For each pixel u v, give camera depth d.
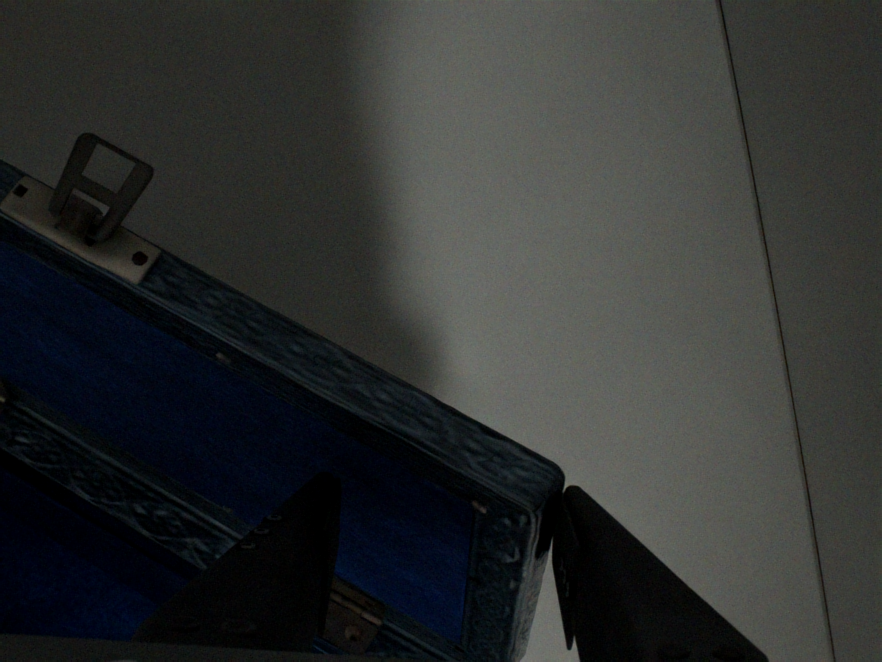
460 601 0.337
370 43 0.500
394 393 0.284
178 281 0.293
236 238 0.505
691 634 0.224
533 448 0.516
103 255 0.294
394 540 0.327
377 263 0.508
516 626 0.332
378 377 0.285
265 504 0.356
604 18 0.503
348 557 0.354
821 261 0.451
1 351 0.373
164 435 0.355
